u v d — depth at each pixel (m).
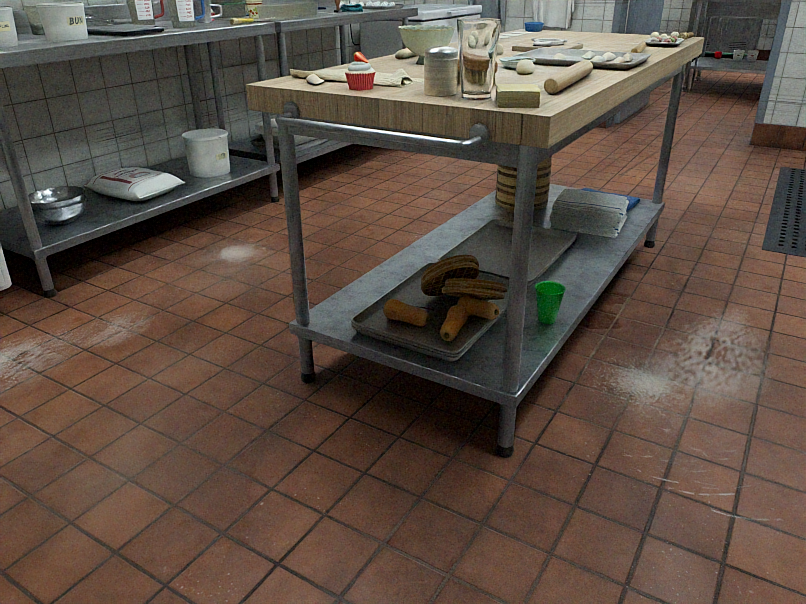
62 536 1.406
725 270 2.605
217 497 1.509
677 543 1.376
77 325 2.245
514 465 1.598
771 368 1.970
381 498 1.503
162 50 3.271
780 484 1.529
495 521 1.437
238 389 1.897
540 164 2.586
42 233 2.487
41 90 2.800
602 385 1.899
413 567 1.329
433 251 2.296
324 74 1.560
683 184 3.630
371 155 4.237
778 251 2.766
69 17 2.306
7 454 1.647
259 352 2.078
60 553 1.365
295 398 1.855
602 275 2.107
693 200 3.383
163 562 1.343
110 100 3.091
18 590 1.283
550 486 1.533
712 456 1.620
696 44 2.346
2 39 2.152
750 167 3.928
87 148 3.048
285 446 1.669
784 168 3.879
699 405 1.808
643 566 1.325
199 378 1.949
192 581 1.301
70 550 1.372
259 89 1.516
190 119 3.523
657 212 2.645
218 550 1.371
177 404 1.833
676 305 2.341
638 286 2.482
